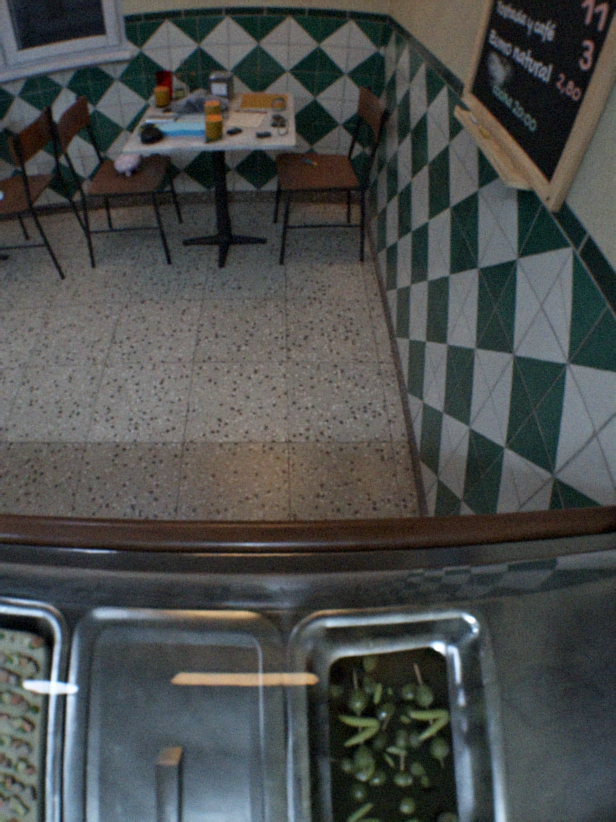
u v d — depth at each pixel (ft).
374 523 1.698
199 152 7.742
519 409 3.132
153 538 1.615
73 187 8.030
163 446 5.743
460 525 1.704
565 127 2.154
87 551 1.579
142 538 1.612
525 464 3.047
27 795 0.895
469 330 3.990
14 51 5.483
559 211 2.443
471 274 3.863
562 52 1.988
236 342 6.709
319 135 7.583
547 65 2.170
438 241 4.638
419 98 4.786
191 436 5.841
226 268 7.593
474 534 1.690
